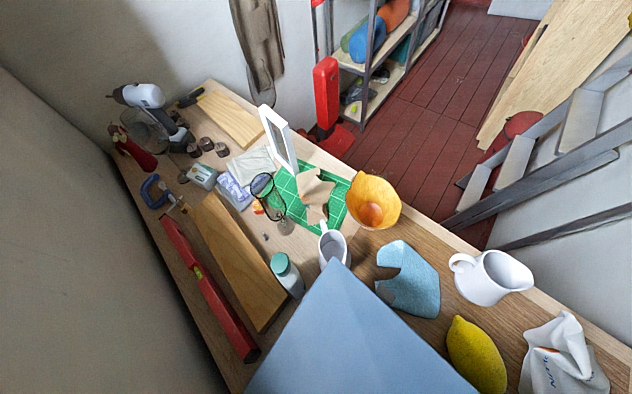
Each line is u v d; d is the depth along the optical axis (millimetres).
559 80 1146
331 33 1626
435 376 219
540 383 310
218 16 975
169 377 319
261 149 698
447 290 419
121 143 632
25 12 595
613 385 321
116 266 400
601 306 453
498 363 303
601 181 639
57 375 205
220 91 920
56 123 640
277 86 1432
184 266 538
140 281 431
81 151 651
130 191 712
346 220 532
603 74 757
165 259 557
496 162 1200
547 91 1204
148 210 655
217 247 507
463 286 386
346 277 283
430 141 1775
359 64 1580
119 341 290
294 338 257
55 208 370
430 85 2144
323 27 1531
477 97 1952
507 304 392
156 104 617
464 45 2406
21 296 227
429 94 2077
